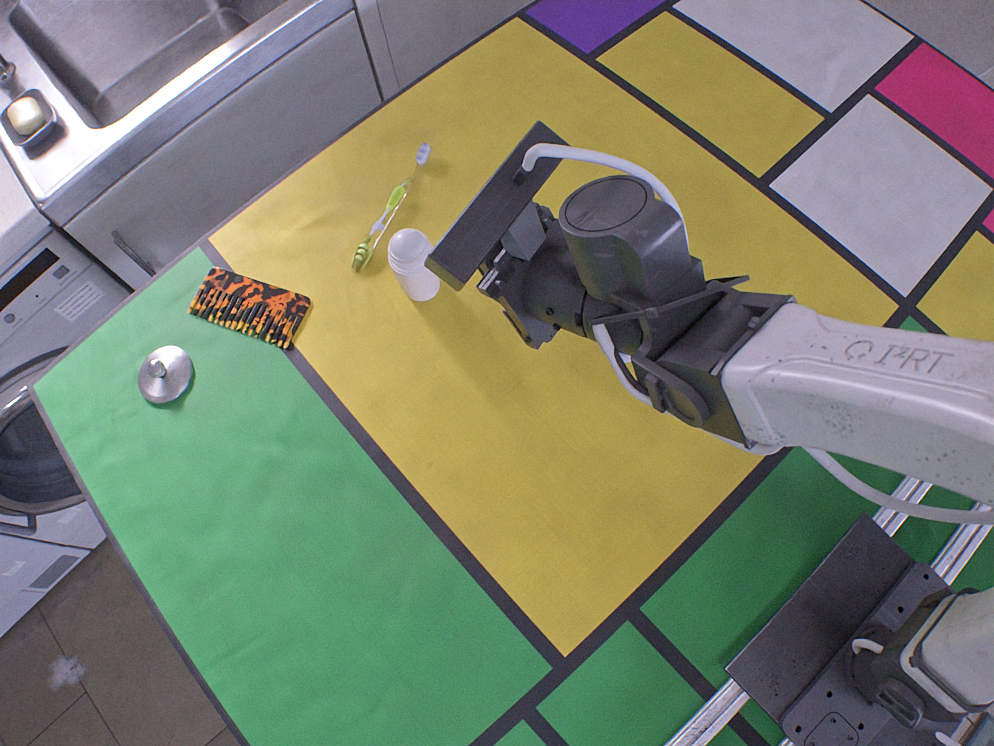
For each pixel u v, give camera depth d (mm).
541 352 651
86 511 1377
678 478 595
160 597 592
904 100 734
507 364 650
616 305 403
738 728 513
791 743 488
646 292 355
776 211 688
